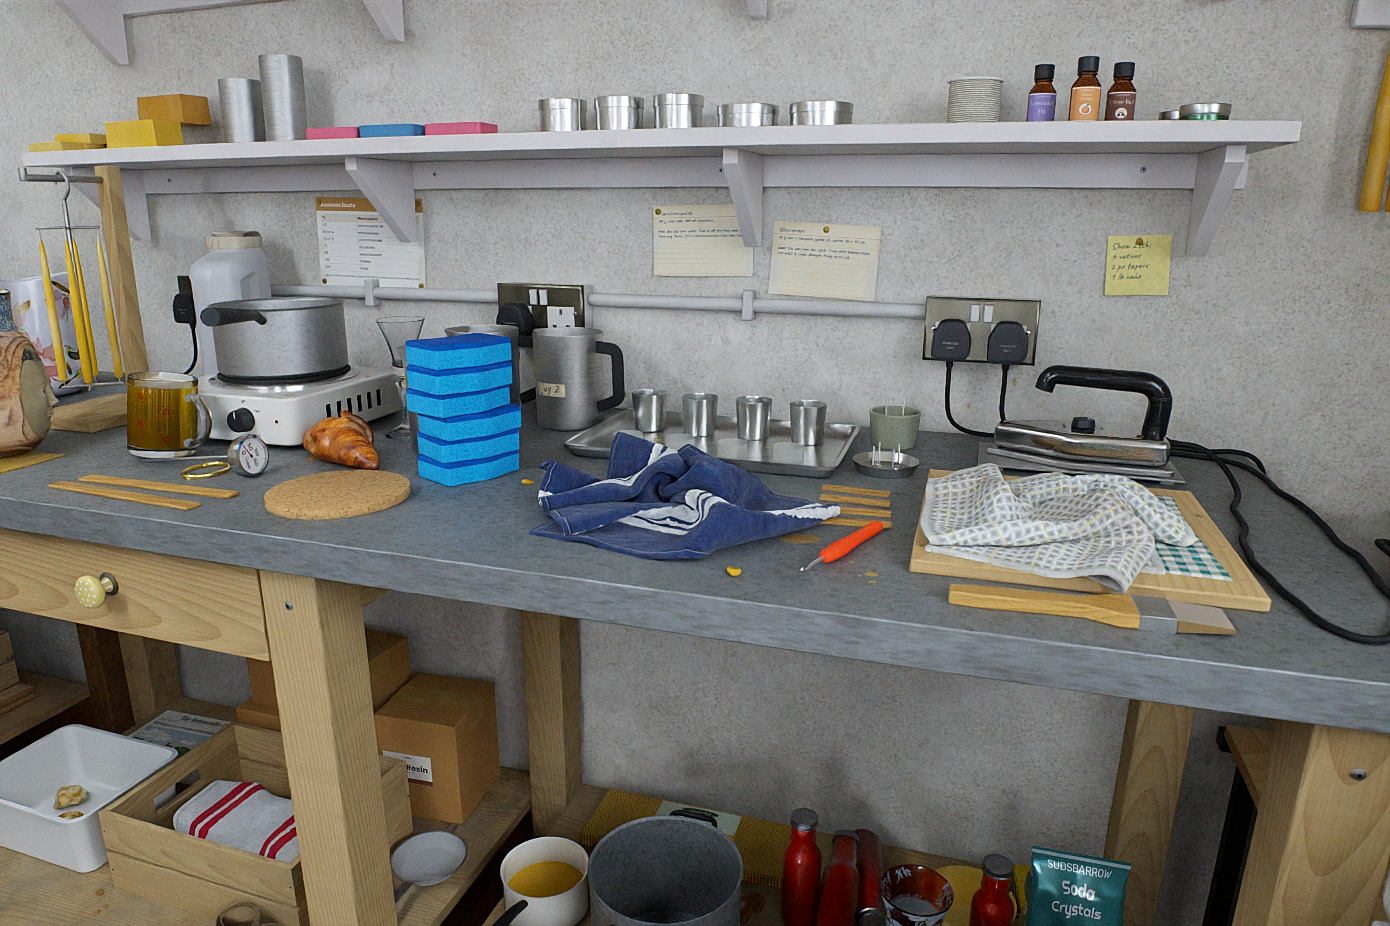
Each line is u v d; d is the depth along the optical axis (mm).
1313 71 1036
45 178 1206
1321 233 1075
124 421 1290
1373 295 1074
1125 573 708
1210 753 1274
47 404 1118
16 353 1079
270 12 1434
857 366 1291
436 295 1445
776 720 1477
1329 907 661
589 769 1621
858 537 825
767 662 1454
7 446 1088
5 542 1022
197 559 888
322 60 1427
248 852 1230
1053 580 735
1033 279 1190
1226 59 1061
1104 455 1041
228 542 868
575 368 1239
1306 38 1030
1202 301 1134
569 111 1212
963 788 1405
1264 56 1048
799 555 809
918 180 1181
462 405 991
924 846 1452
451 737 1458
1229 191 986
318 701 926
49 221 1691
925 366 1262
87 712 1954
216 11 1464
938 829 1436
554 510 877
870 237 1238
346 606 938
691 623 733
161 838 1272
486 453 1022
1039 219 1169
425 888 1356
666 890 1300
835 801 1481
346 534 854
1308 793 645
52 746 1547
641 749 1574
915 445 1190
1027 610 691
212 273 1357
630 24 1266
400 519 897
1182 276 1134
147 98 1446
